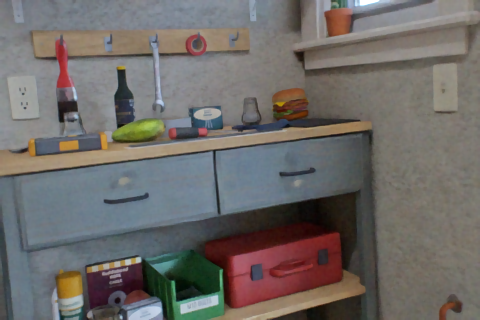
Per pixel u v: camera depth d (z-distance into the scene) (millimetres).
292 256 1613
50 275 1602
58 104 1537
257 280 1568
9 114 1522
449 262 1430
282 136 1473
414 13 1497
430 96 1419
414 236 1529
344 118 1744
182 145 1351
